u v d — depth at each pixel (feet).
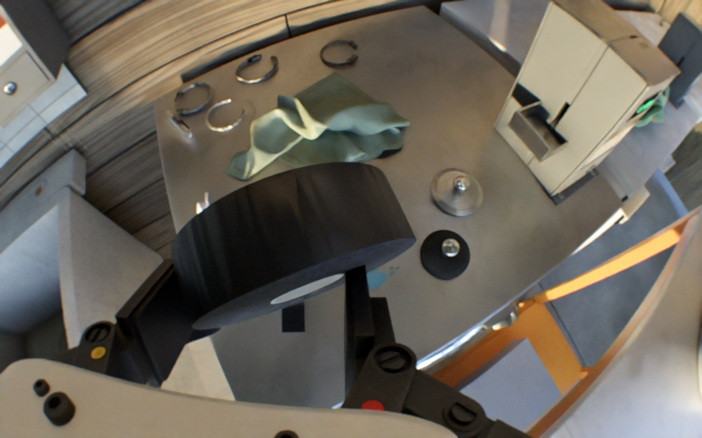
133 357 0.241
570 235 1.144
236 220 0.238
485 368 2.845
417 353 0.994
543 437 0.770
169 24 1.311
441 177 1.229
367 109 1.272
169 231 2.889
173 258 0.284
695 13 2.118
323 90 1.464
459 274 1.078
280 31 1.749
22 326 1.816
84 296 1.180
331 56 1.588
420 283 1.089
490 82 1.502
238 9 1.465
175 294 0.331
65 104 1.240
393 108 1.366
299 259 0.230
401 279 1.096
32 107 1.083
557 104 0.950
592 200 1.209
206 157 1.330
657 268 3.848
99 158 1.739
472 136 1.344
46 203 1.322
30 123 1.141
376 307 0.326
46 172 1.421
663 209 4.304
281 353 1.002
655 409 0.717
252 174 1.260
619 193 1.346
